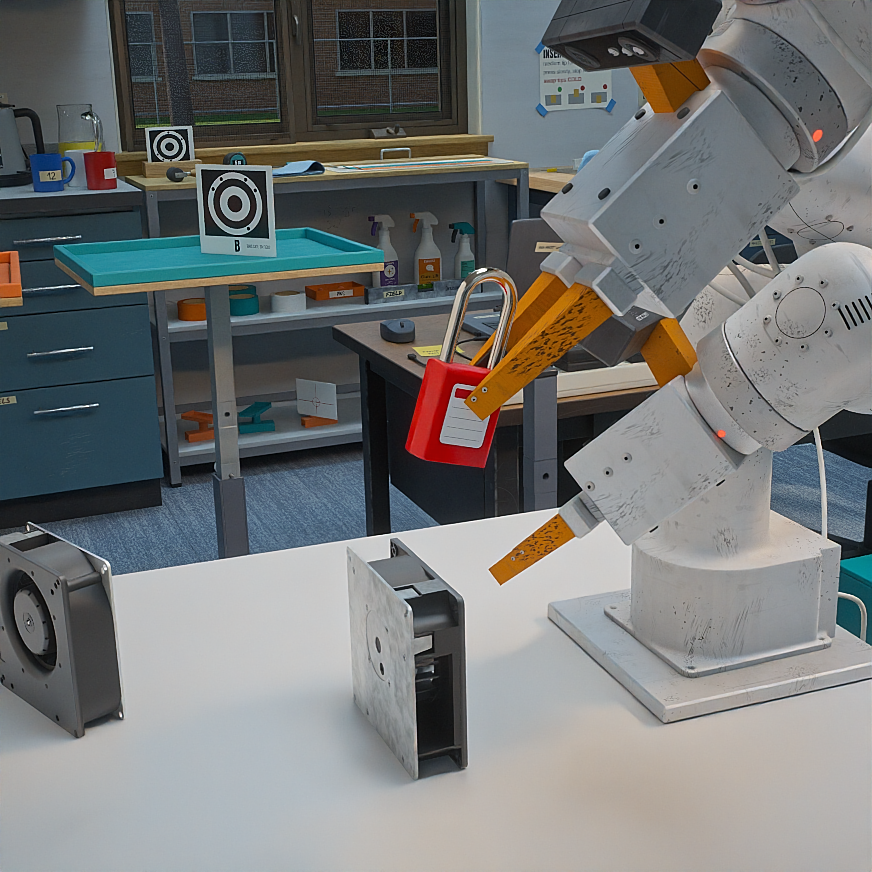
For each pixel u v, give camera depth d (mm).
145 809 790
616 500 723
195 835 762
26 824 778
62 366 3403
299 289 4199
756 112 555
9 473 3422
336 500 3676
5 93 3705
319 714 900
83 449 3482
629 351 689
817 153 565
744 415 677
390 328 2251
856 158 667
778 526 987
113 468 3527
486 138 4283
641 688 899
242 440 3898
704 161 548
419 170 3860
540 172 4219
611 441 716
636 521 720
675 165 545
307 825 769
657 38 504
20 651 920
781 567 917
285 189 3721
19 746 867
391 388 2410
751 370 669
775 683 900
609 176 566
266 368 4225
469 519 2126
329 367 4309
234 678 955
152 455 3560
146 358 3484
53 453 3453
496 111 4304
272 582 1130
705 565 916
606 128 4478
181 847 751
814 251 667
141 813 786
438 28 4304
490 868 724
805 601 934
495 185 4372
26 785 820
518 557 768
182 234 4008
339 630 1031
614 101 4459
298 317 3833
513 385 567
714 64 573
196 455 3824
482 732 870
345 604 1080
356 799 795
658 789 797
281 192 3719
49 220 3297
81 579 864
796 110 548
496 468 1873
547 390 1459
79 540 3416
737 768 819
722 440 697
